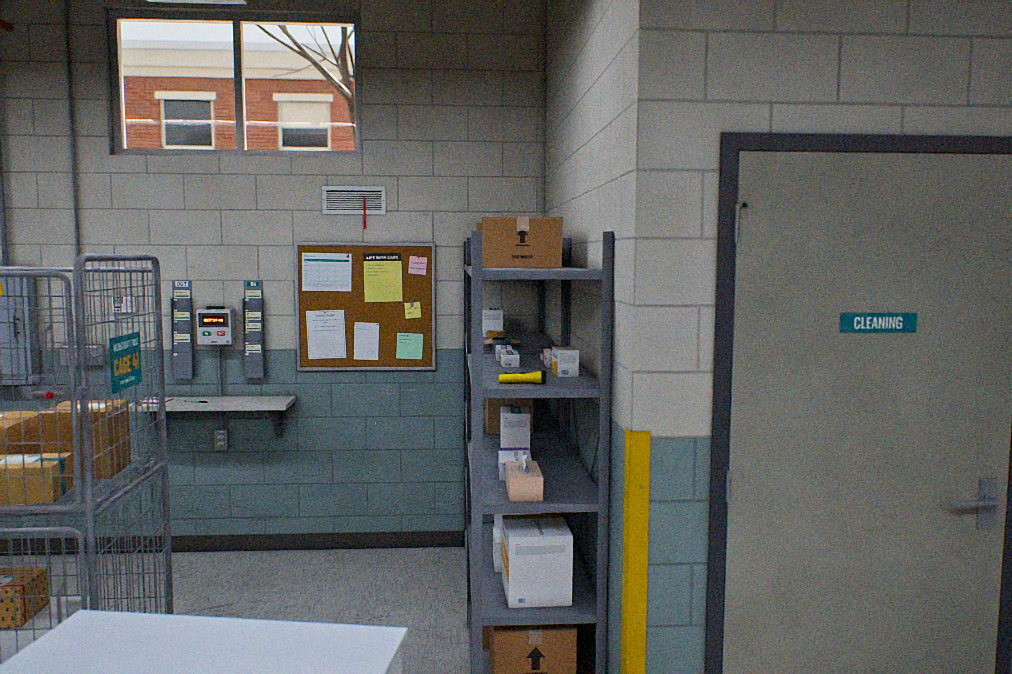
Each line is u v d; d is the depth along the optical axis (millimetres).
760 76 2359
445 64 4575
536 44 4597
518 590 2866
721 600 2503
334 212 4610
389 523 4823
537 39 4594
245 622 2198
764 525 2488
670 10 2323
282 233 4611
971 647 2575
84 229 4538
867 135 2385
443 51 4567
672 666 2527
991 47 2395
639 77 2337
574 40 3549
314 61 8200
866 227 2414
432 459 4801
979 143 2410
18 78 4435
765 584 2508
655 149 2361
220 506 4746
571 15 3636
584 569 3227
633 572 2483
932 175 2411
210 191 4562
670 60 2338
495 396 2716
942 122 2408
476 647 2798
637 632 2504
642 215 2378
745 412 2448
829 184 2394
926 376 2474
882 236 2420
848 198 2402
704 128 2364
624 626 2520
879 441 2485
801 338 2436
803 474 2480
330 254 4627
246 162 4559
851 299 2434
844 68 2373
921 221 2424
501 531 3315
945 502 2520
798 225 2400
